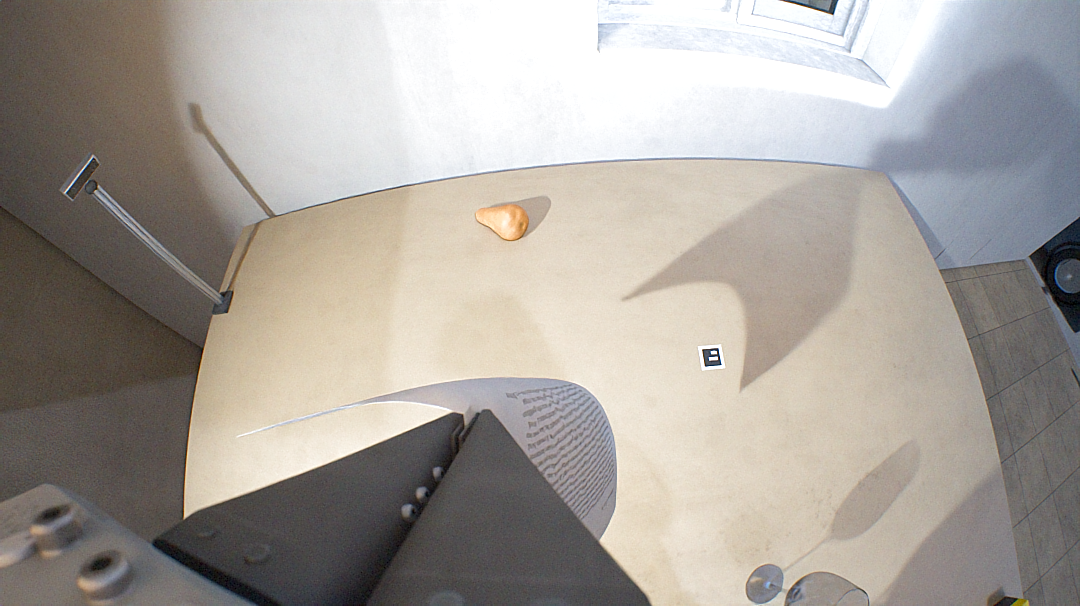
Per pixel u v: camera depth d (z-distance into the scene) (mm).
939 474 431
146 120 505
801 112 739
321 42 529
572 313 665
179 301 1218
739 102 735
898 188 952
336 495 58
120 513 821
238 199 829
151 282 1057
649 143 856
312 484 60
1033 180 751
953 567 331
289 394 629
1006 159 696
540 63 656
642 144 859
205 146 645
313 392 629
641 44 614
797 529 457
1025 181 770
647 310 657
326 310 708
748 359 600
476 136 807
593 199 780
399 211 811
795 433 531
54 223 601
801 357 590
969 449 432
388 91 666
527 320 666
